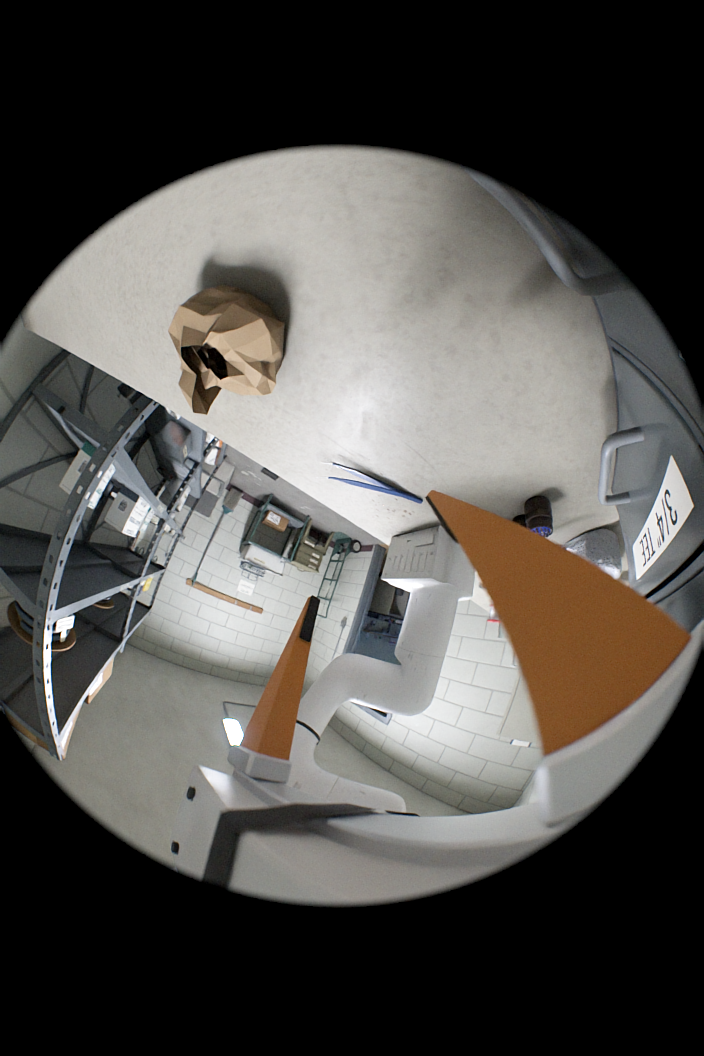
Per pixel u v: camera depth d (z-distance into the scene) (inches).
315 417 6.86
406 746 47.65
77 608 9.54
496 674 43.59
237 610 99.95
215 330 2.75
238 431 8.65
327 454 8.58
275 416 7.28
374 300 2.87
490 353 2.99
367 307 3.07
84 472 8.26
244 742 2.28
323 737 63.47
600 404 2.02
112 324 2.61
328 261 2.11
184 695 54.35
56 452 10.73
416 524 11.54
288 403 6.53
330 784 4.12
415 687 8.91
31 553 7.06
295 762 4.97
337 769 42.62
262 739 2.12
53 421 7.24
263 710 2.77
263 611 108.17
